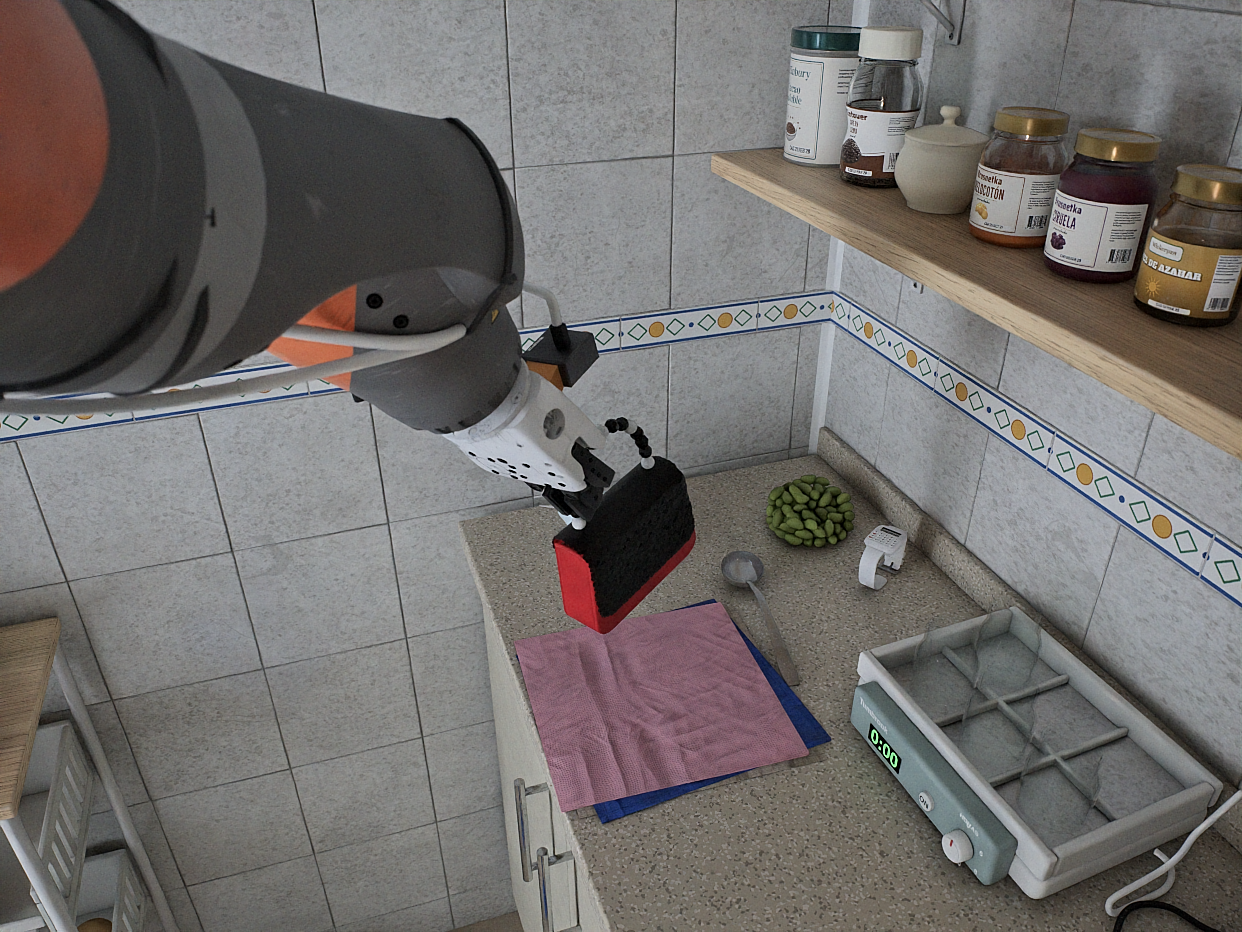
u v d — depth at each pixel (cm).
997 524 107.0
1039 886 74.5
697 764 89.5
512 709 122.9
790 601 111.5
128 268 27.2
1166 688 87.1
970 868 78.3
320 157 36.7
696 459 138.3
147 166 26.8
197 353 33.9
